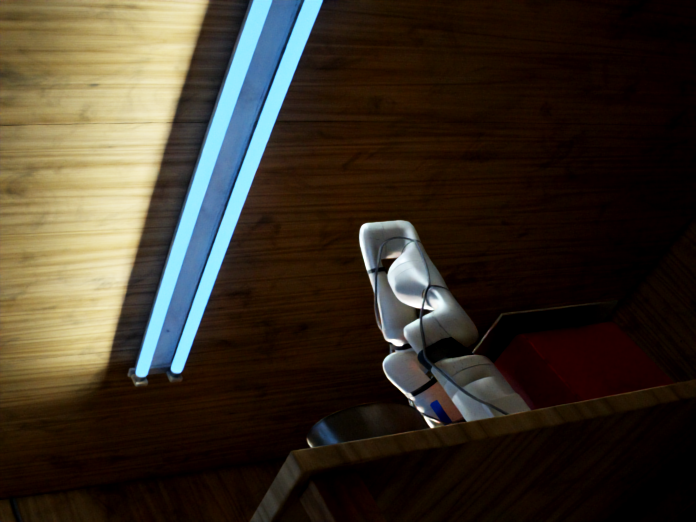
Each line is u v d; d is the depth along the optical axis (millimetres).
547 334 1619
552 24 2842
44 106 2434
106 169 2703
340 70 2706
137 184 2798
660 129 3504
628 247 4166
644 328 4494
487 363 1560
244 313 3545
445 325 1602
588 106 3239
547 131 3276
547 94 3111
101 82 2439
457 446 1246
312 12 2363
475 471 1353
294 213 3168
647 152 3601
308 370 4063
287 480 1179
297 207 3147
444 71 2856
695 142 3662
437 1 2610
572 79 3091
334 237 3353
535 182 3505
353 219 3306
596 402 1373
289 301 3583
